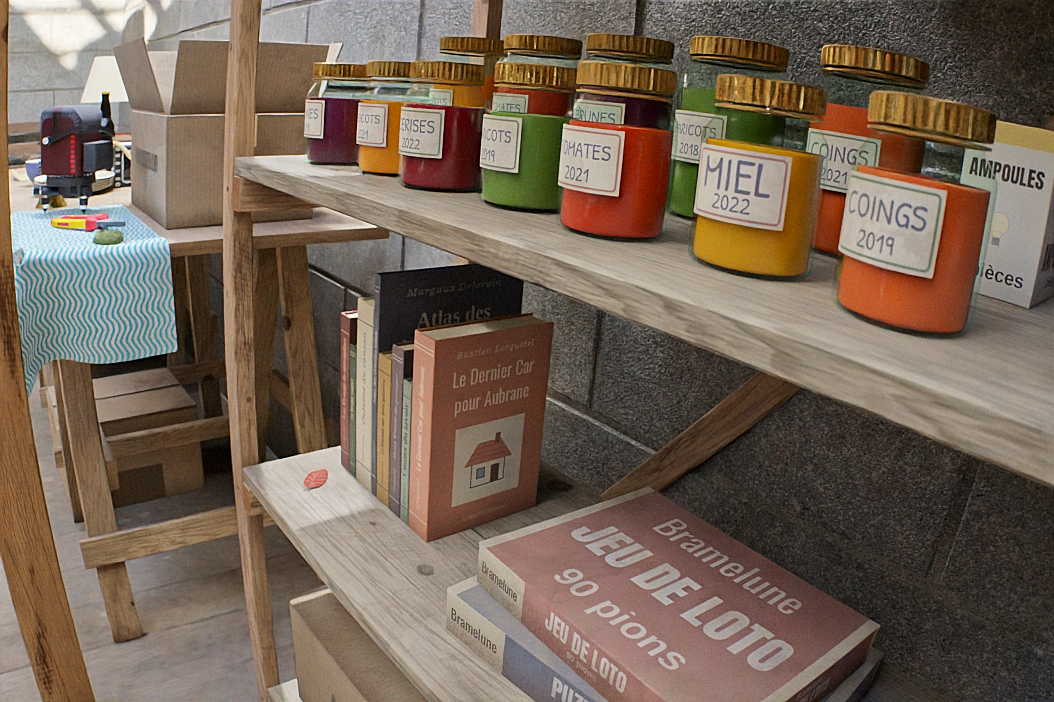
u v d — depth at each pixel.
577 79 0.473
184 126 1.150
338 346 1.614
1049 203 0.394
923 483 0.655
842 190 0.482
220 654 1.275
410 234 0.539
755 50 0.544
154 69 1.403
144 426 1.686
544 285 0.432
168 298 1.100
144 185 1.302
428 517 0.823
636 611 0.596
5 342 0.682
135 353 1.083
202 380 2.076
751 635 0.569
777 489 0.794
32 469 0.732
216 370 2.103
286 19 1.669
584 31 0.932
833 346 0.297
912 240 0.309
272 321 1.669
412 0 1.233
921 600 0.663
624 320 0.948
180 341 2.406
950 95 0.587
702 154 0.415
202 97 1.143
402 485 0.857
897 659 0.686
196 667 1.231
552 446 1.089
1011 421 0.236
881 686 0.628
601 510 0.751
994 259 0.428
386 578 0.761
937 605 0.649
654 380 0.921
